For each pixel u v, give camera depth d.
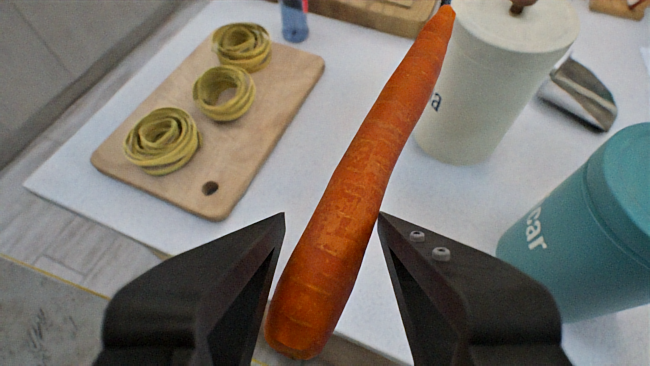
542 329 0.069
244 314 0.109
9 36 1.243
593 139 0.409
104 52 1.606
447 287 0.077
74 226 1.304
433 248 0.098
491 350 0.068
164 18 1.935
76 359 0.345
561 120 0.423
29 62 1.331
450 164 0.386
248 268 0.099
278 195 0.363
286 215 0.352
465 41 0.272
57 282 0.383
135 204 0.355
